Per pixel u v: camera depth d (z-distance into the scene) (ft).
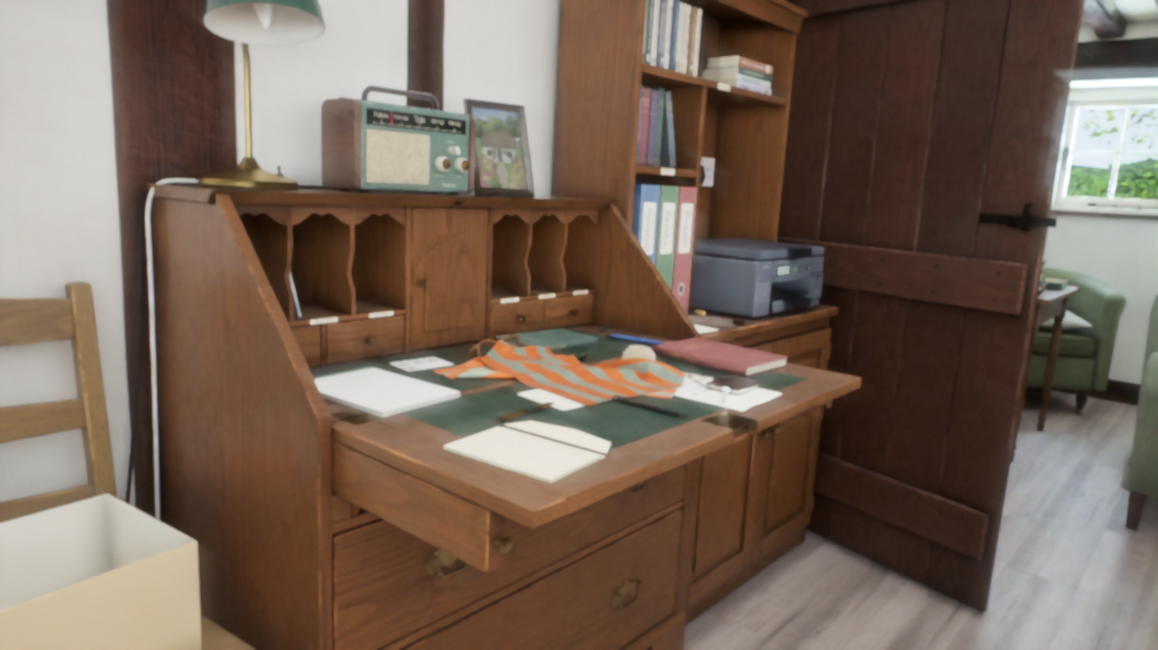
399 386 3.950
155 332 4.363
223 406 3.879
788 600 7.067
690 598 6.400
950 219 6.967
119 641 3.115
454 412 3.653
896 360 7.491
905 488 7.421
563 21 6.313
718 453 6.394
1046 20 6.221
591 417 3.689
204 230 3.810
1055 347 12.507
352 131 4.400
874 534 7.815
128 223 4.171
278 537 3.650
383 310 4.691
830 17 7.840
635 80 5.920
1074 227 15.209
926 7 7.020
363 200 4.340
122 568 3.083
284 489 3.563
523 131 5.620
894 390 7.530
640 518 5.370
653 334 5.808
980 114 6.692
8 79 3.693
